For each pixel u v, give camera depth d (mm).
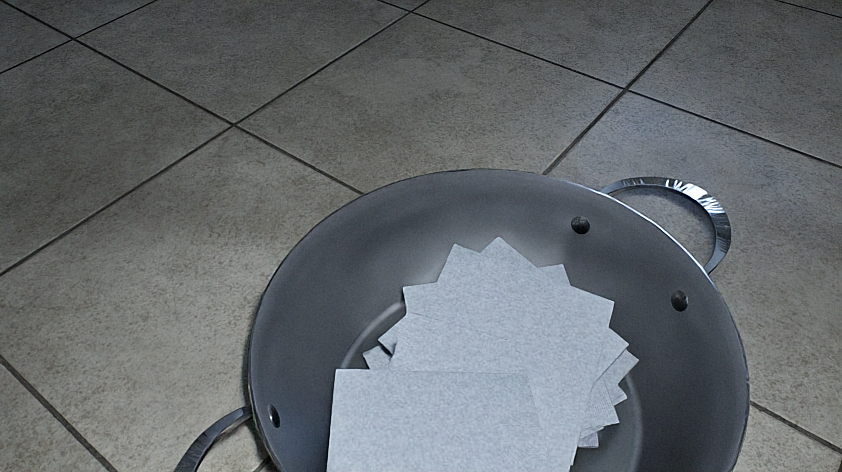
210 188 688
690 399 463
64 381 530
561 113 766
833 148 712
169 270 610
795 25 893
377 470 371
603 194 522
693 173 689
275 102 793
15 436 498
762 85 797
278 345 475
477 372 437
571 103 779
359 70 838
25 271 613
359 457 377
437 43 880
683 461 435
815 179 678
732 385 422
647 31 890
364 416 400
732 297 575
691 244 619
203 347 550
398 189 542
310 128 756
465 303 481
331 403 507
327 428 489
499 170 545
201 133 754
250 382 410
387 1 964
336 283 537
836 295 574
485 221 574
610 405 454
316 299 521
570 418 429
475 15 930
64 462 483
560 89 800
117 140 748
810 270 594
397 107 781
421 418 403
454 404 414
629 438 484
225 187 689
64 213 666
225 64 854
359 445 383
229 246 630
